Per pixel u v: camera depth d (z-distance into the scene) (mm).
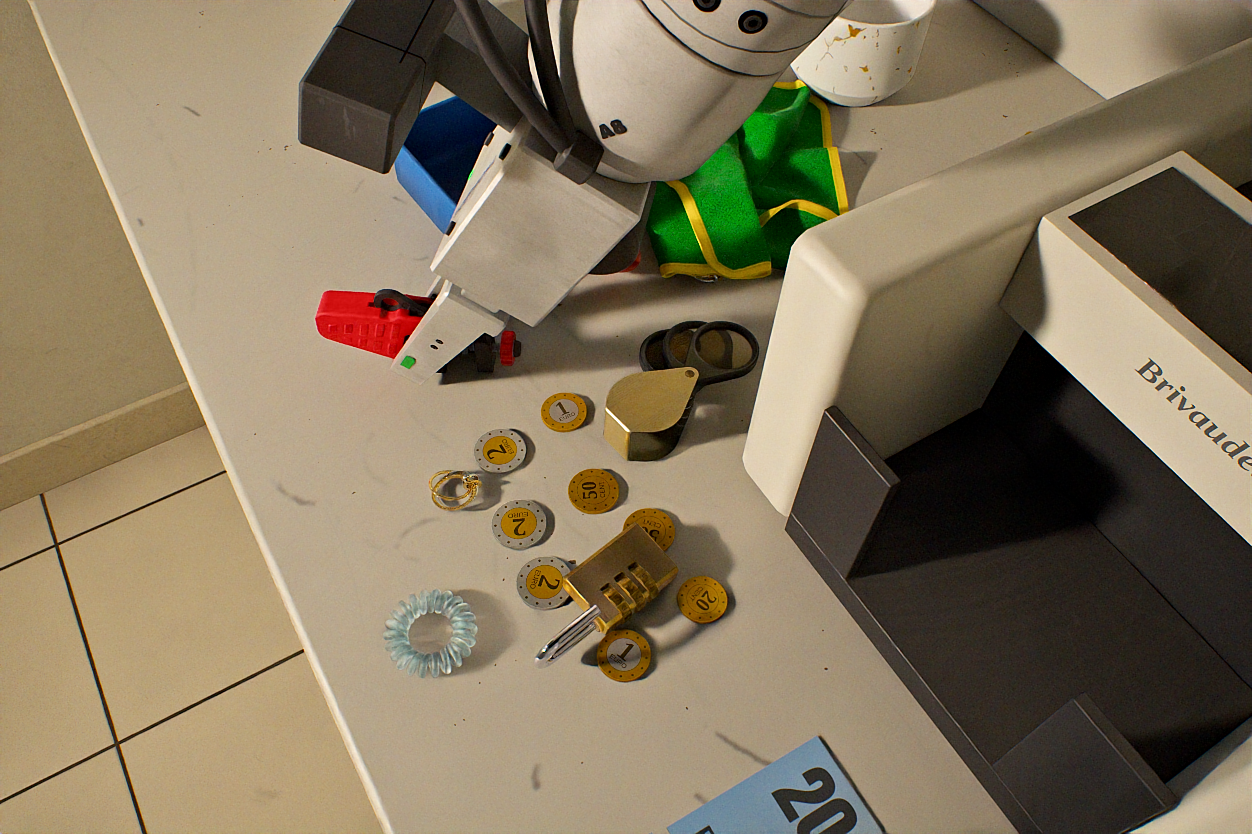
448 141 586
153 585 1248
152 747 1132
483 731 398
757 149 583
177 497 1323
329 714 1160
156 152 593
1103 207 352
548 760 392
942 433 462
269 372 500
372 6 313
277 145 599
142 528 1295
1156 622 409
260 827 1086
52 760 1120
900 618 408
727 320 528
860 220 345
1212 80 398
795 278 350
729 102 301
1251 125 394
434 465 471
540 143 328
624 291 538
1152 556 413
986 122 630
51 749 1127
